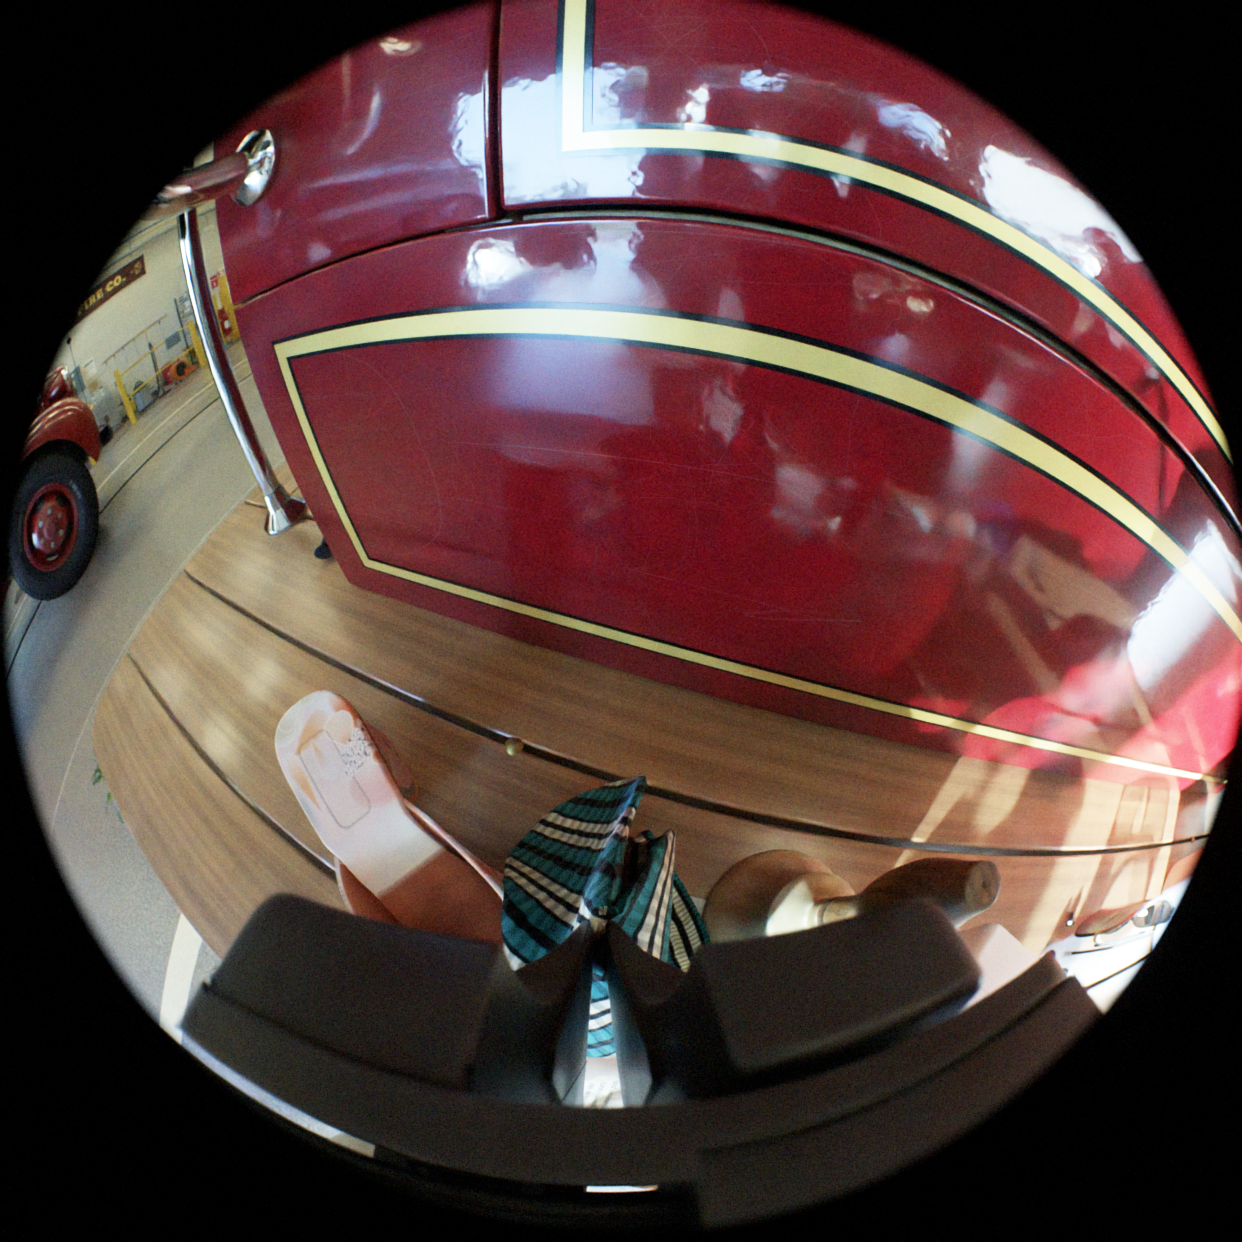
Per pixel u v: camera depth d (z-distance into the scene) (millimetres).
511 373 146
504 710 263
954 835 204
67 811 426
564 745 250
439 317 132
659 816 225
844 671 212
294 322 141
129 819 161
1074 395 74
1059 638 140
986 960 112
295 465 227
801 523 157
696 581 199
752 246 90
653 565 200
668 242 96
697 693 273
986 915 164
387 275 120
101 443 1132
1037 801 206
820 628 195
